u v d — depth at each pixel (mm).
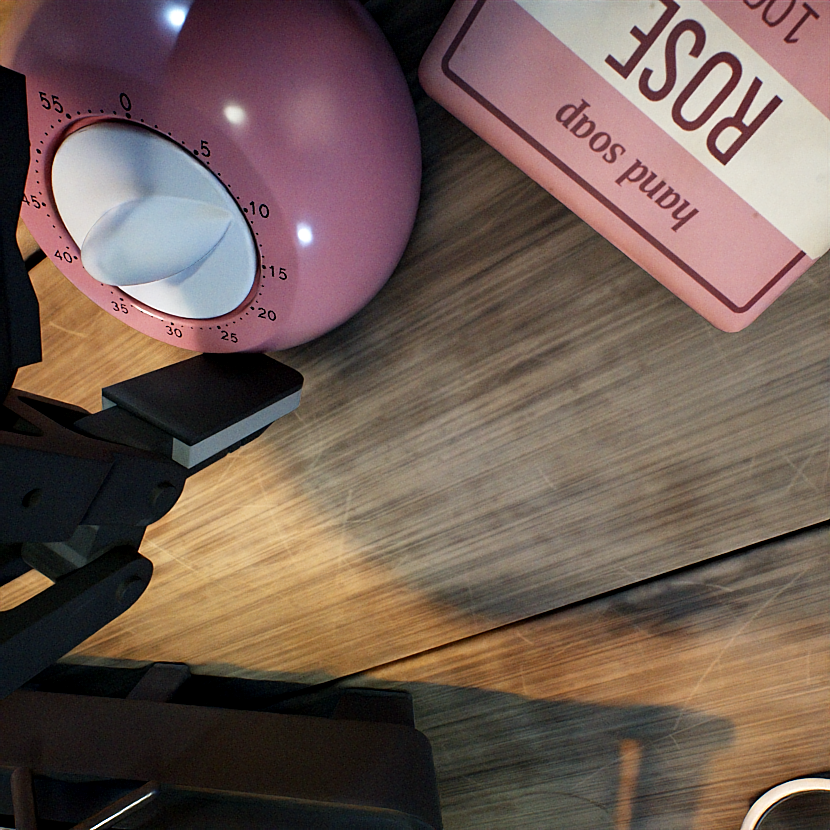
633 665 185
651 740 199
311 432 162
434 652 197
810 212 97
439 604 184
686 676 184
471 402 152
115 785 163
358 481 168
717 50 89
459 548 173
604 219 102
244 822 153
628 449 152
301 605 193
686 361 139
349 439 162
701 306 107
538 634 185
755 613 170
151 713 187
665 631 177
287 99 91
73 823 155
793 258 100
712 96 92
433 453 160
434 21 116
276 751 170
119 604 101
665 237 102
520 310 139
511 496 163
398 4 115
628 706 194
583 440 152
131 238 98
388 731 177
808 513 153
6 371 65
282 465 169
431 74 96
